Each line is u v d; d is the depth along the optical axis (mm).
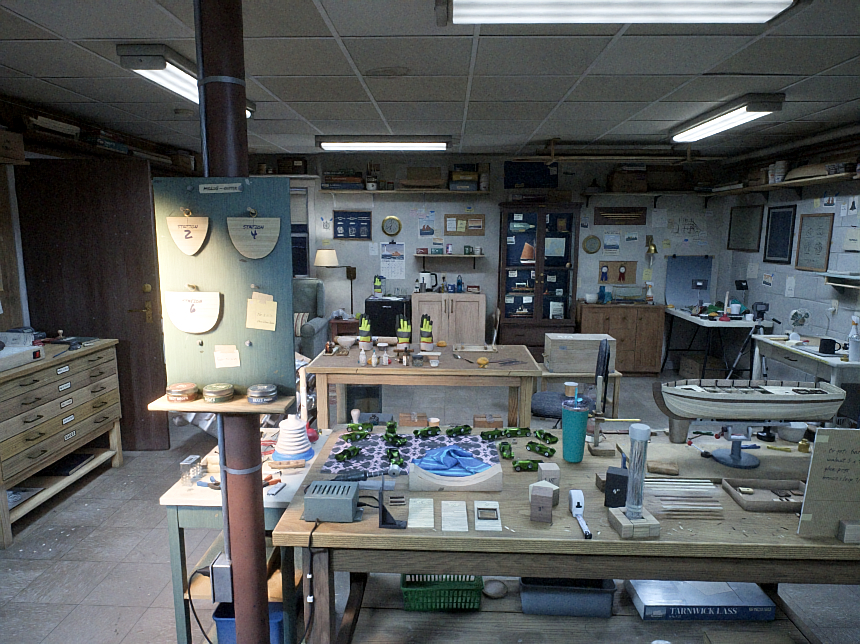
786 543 1367
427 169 6146
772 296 5188
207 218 1281
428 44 2504
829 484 1362
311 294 6150
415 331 6014
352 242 6344
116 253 3705
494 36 2389
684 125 4212
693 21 1945
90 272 3713
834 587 2457
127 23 2264
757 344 4407
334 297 6455
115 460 3648
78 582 2459
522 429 2089
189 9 2119
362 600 2026
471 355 3623
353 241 6342
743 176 5658
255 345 1337
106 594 2380
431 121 4255
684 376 6016
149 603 2325
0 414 2646
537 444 1947
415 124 4379
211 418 3765
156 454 3878
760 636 1727
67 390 3118
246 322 1328
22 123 3647
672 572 1434
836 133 4200
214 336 1337
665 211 6159
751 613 1909
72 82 3176
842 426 3738
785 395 1697
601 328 5964
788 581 1427
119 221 3673
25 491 3048
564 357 4607
